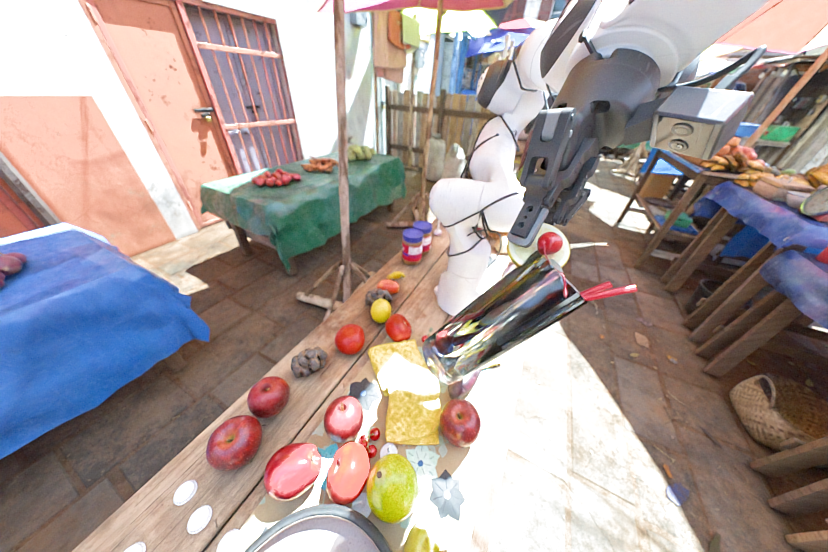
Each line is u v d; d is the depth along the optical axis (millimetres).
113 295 964
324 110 3388
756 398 1209
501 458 469
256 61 2632
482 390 572
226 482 422
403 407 502
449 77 5989
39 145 1581
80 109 1674
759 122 5750
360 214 2387
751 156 1830
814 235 1154
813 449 934
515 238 227
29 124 1529
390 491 352
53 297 852
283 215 1669
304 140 3257
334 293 1480
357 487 382
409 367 596
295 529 364
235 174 2676
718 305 1616
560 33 285
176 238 2367
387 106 4387
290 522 352
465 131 4101
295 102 2992
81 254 1047
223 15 2280
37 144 1573
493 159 605
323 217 1982
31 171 1584
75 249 1074
